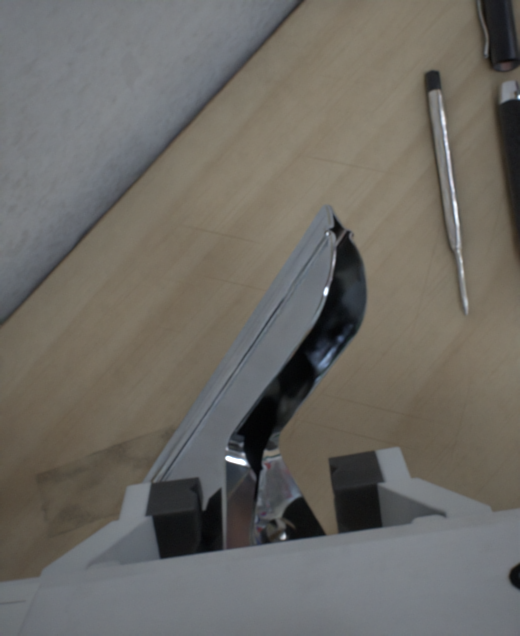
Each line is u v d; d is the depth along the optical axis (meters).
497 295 0.372
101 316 0.399
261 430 0.216
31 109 0.356
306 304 0.187
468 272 0.377
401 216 0.387
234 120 0.411
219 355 0.386
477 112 0.393
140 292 0.398
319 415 0.373
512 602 0.134
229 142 0.408
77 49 0.354
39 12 0.327
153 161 0.416
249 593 0.145
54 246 0.425
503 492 0.354
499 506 0.353
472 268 0.377
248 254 0.394
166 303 0.395
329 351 0.196
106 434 0.386
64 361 0.397
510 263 0.375
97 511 0.378
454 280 0.377
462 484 0.357
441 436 0.363
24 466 0.388
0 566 0.380
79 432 0.388
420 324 0.375
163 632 0.139
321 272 0.185
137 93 0.398
